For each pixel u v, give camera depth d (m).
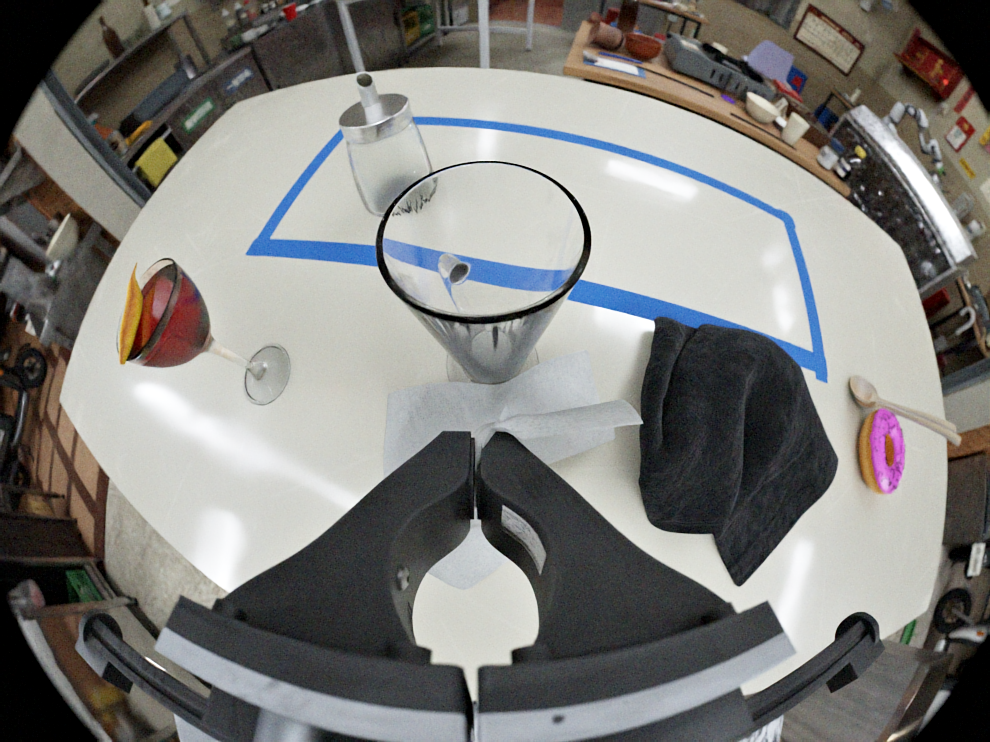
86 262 0.469
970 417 0.282
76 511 0.751
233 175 0.337
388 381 0.241
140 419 0.221
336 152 0.334
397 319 0.257
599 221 0.293
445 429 0.226
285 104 0.406
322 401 0.235
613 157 0.328
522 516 0.063
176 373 0.239
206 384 0.237
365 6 1.144
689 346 0.219
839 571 0.182
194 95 0.599
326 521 0.207
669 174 0.324
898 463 0.183
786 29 1.237
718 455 0.185
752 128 0.537
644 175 0.320
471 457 0.081
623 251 0.282
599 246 0.283
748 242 0.296
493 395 0.223
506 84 0.388
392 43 1.629
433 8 1.660
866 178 0.577
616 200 0.303
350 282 0.268
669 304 0.265
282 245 0.284
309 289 0.267
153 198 0.350
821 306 0.275
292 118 0.380
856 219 0.350
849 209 0.357
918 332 0.279
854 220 0.347
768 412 0.193
